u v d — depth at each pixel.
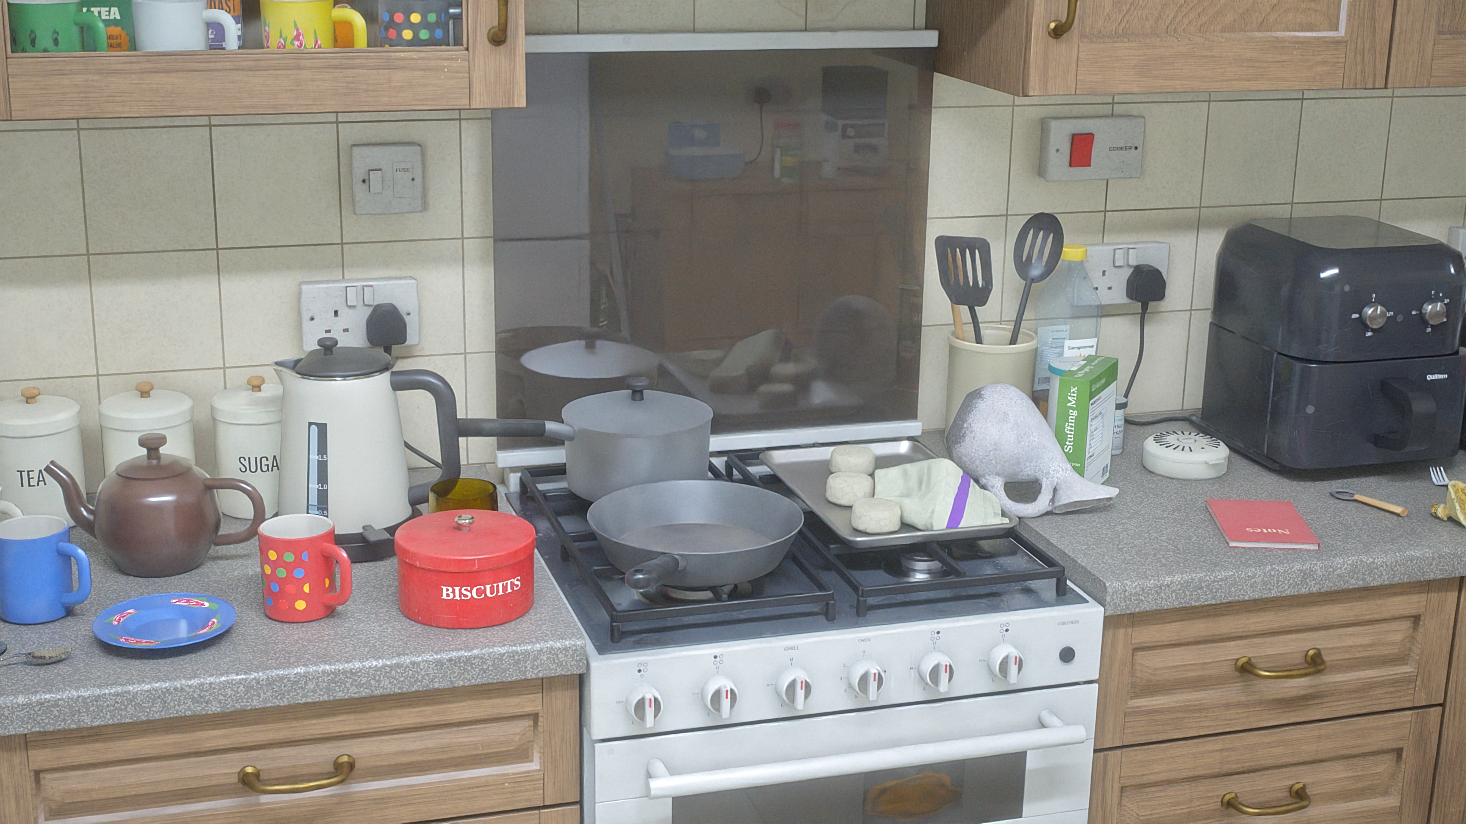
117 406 2.268
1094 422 2.416
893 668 2.106
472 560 1.987
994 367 2.554
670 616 2.049
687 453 2.334
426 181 2.411
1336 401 2.476
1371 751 2.378
